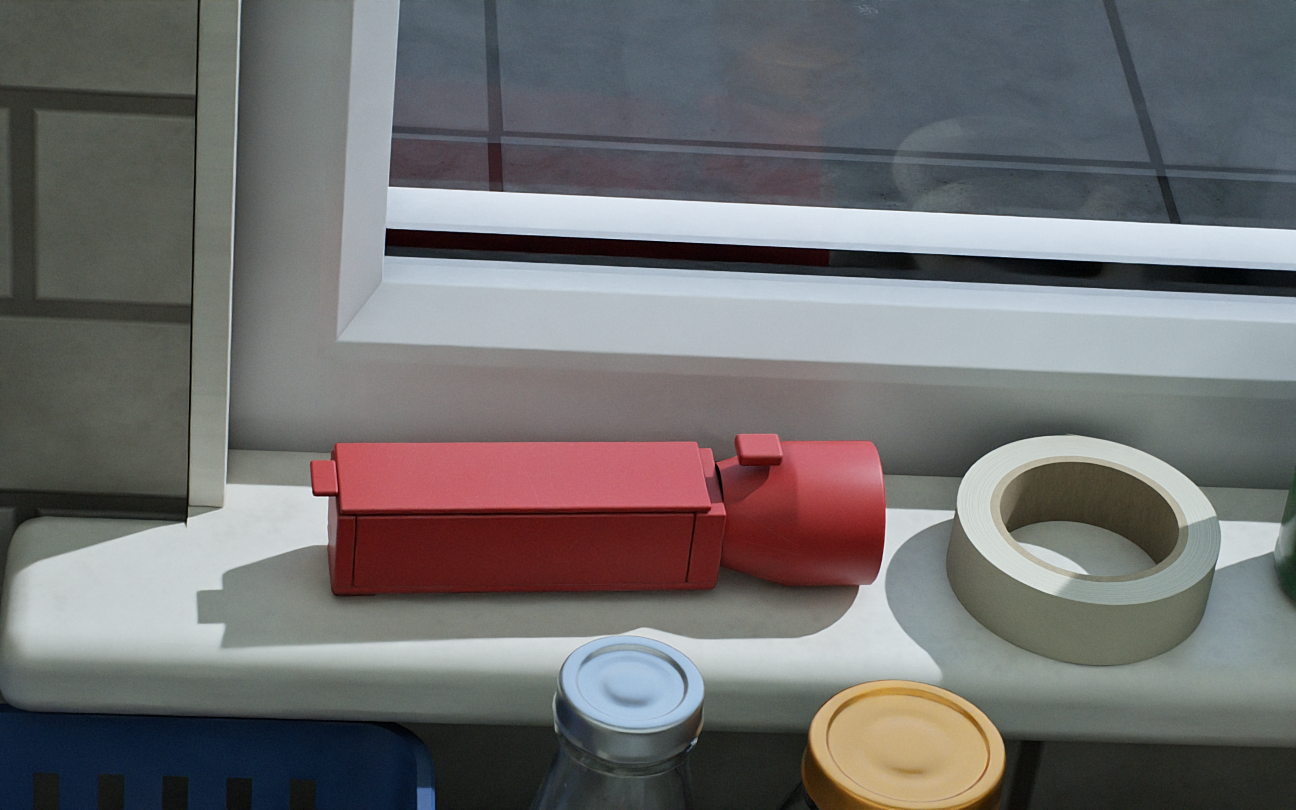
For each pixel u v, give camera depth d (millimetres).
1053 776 1260
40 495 1151
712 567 1138
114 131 1070
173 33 1051
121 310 1109
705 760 1243
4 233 1089
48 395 1127
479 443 1136
